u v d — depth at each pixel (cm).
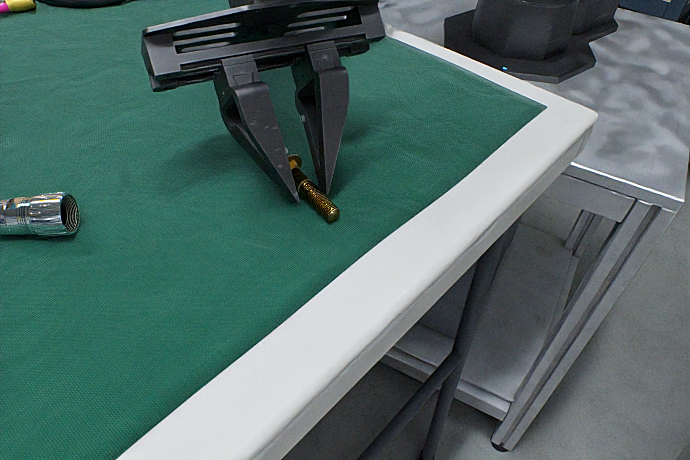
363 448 97.7
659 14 131.1
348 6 33.1
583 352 114.5
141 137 39.4
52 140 38.6
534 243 116.4
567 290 108.8
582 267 132.1
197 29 30.2
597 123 60.2
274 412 24.9
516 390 91.0
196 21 28.5
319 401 27.1
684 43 76.8
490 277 59.3
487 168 38.8
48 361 26.0
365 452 60.8
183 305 28.7
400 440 99.1
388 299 29.9
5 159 36.9
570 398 106.7
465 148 40.1
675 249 138.2
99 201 34.3
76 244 31.6
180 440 23.7
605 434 101.5
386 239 33.2
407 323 32.2
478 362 94.6
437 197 36.0
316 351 27.3
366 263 31.7
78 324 27.6
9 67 45.7
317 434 99.2
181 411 24.7
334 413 102.3
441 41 73.0
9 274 29.7
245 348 27.0
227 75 30.1
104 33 50.9
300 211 34.4
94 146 38.3
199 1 57.0
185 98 43.4
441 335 98.3
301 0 30.2
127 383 25.4
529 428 101.8
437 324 97.2
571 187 56.6
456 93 45.7
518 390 87.8
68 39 49.8
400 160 38.7
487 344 97.4
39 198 30.6
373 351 29.8
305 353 27.2
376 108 43.6
